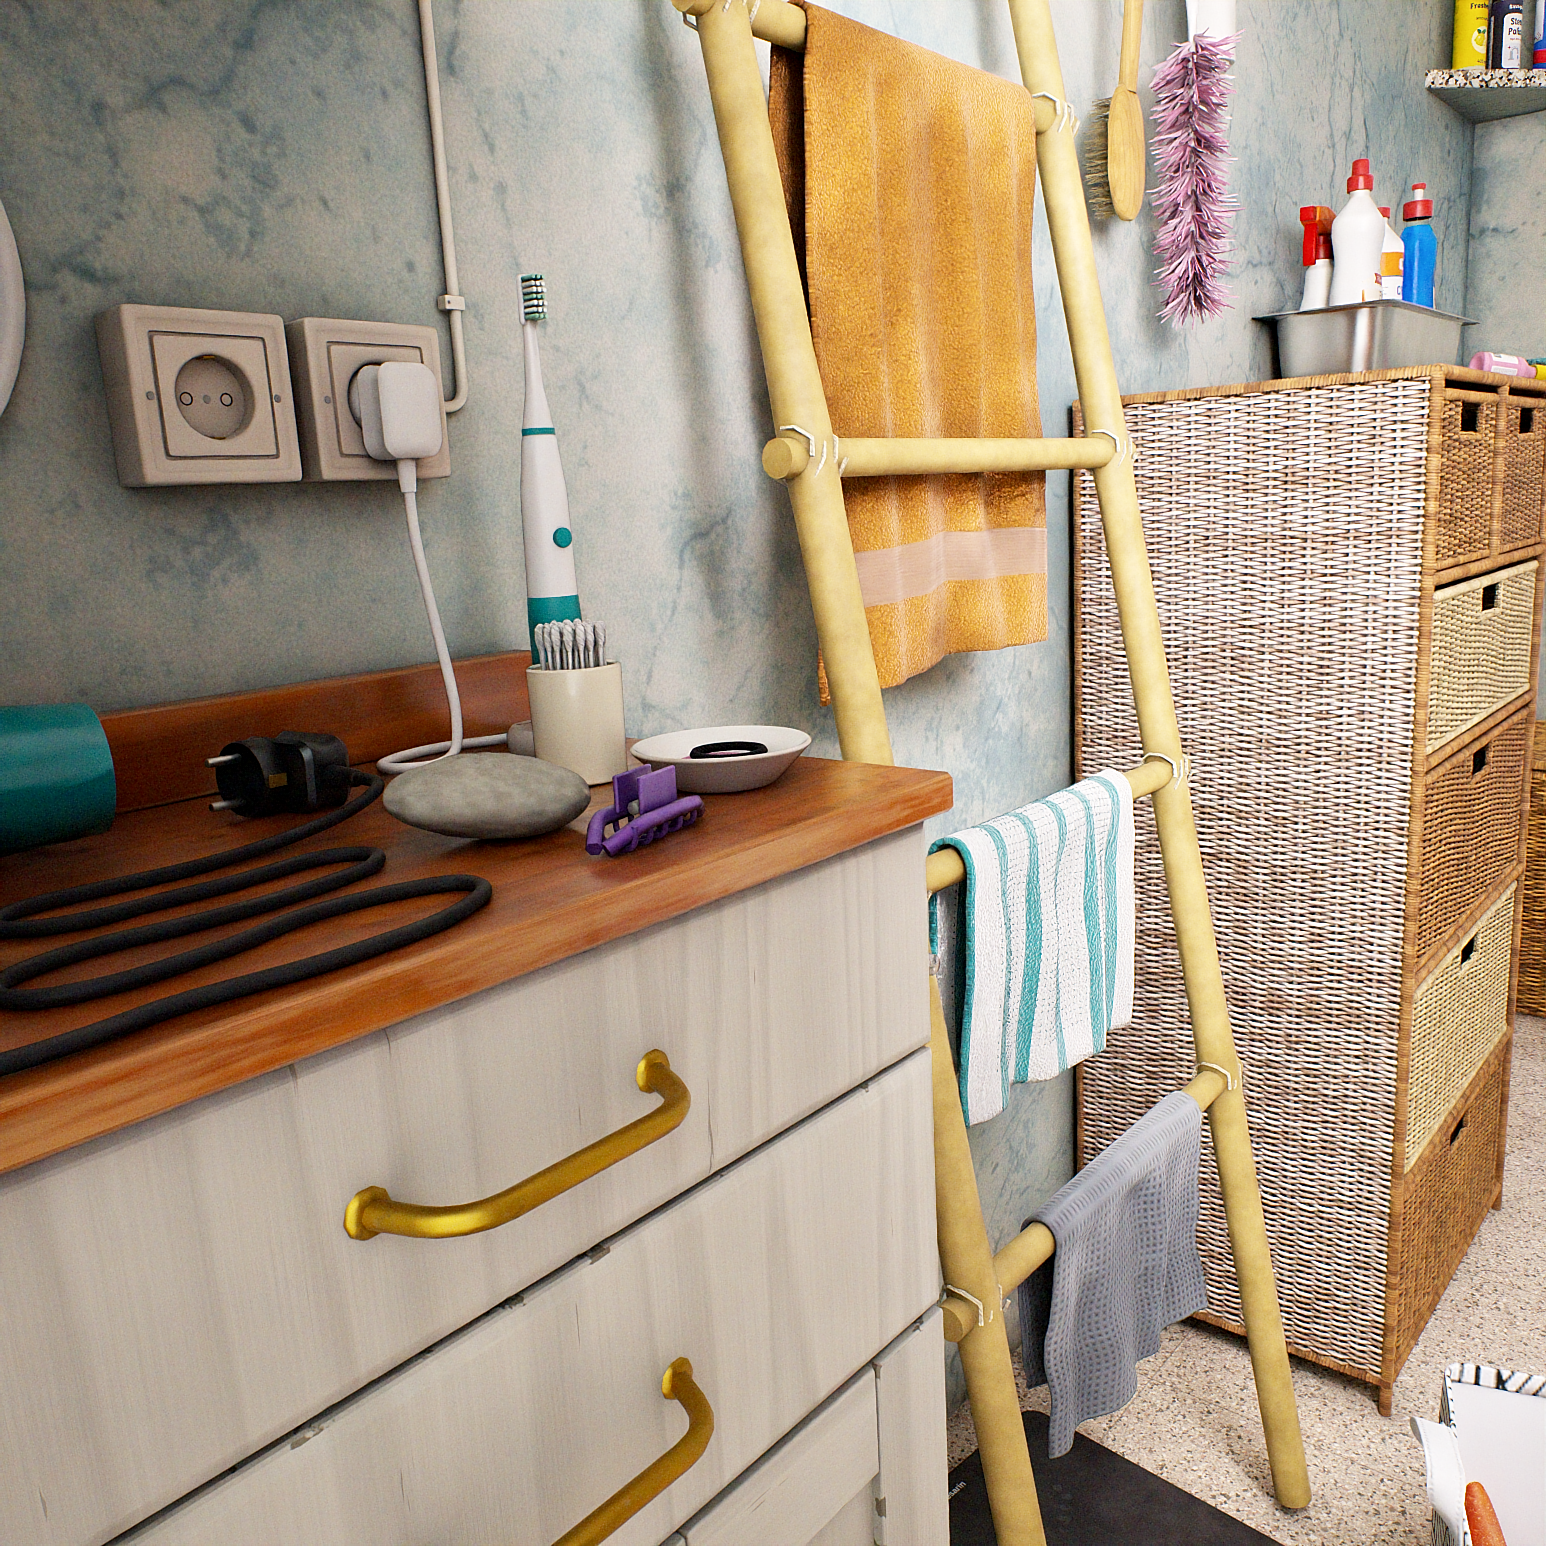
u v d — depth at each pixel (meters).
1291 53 1.731
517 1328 0.472
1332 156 1.882
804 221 0.910
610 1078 0.496
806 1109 0.593
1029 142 1.064
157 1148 0.364
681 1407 0.546
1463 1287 1.543
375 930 0.439
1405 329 1.693
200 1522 0.385
